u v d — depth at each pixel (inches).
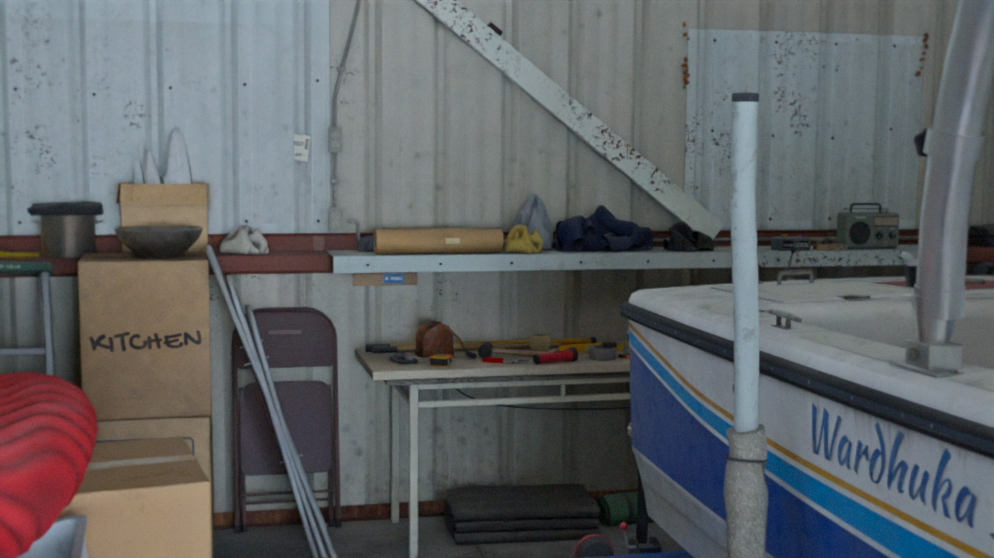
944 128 79.22
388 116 217.20
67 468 74.89
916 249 230.24
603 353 208.17
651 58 226.95
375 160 218.66
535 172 224.44
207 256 205.05
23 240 205.52
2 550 70.16
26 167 204.45
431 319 222.85
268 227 214.32
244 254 208.50
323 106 214.16
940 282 81.20
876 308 118.07
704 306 123.80
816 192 238.37
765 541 98.33
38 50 202.79
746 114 94.26
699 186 232.83
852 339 97.68
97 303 185.66
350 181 217.05
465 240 210.29
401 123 217.89
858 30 235.63
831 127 236.25
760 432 96.66
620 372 206.88
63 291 208.01
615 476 234.24
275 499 220.02
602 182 227.40
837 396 88.88
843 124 236.95
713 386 115.52
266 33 210.69
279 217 214.70
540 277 226.66
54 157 205.22
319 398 217.31
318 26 212.52
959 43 77.56
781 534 103.07
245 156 212.13
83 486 94.26
